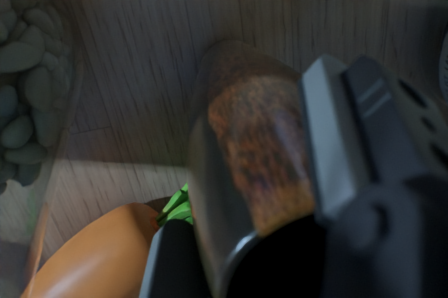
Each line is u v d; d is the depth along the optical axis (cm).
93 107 17.1
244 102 9.7
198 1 15.5
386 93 6.0
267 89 10.0
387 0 16.7
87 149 18.2
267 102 9.4
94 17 15.2
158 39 16.0
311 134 6.5
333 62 7.7
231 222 7.6
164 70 16.7
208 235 8.2
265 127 8.7
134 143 18.4
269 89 9.9
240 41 16.1
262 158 8.0
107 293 17.6
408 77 18.8
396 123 5.5
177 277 10.0
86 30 15.4
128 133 18.1
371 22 17.1
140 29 15.7
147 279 9.9
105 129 17.8
